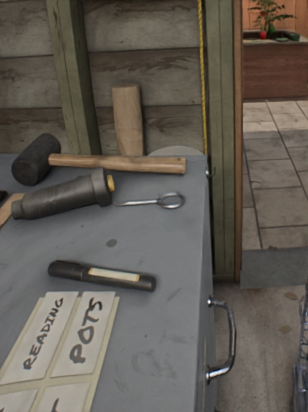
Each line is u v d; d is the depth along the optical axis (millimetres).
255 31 3665
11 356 250
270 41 2898
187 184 507
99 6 905
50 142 550
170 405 216
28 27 924
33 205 403
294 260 1156
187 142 1024
